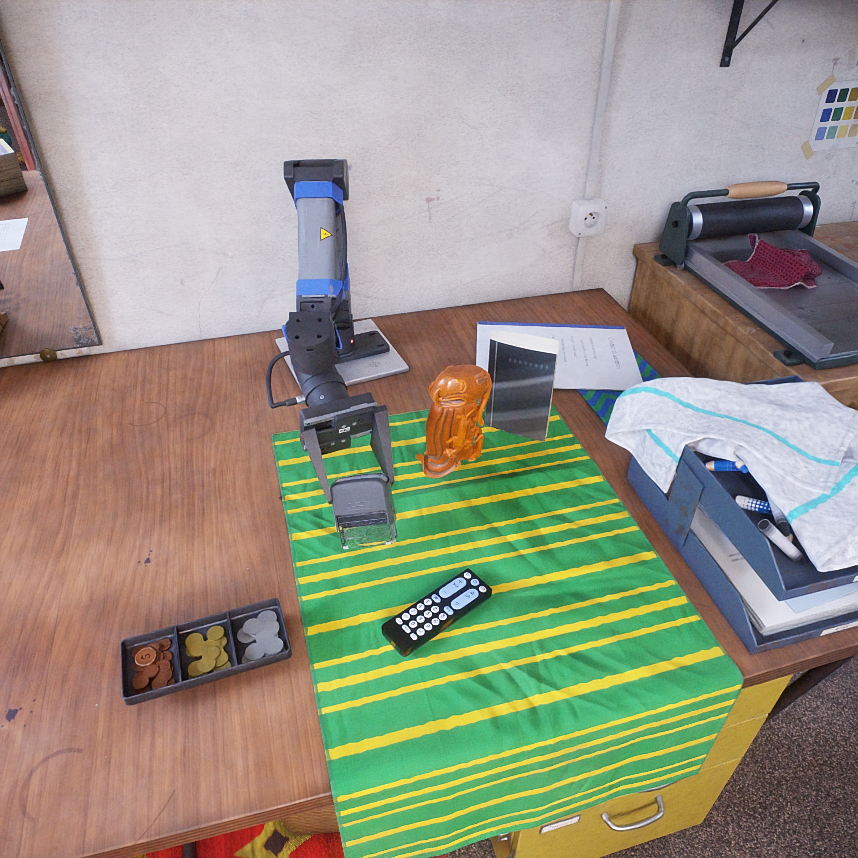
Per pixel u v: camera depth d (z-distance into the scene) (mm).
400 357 1350
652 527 1006
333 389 919
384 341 1378
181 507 1034
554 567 945
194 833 681
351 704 783
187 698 788
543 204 1459
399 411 1228
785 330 1197
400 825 783
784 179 1583
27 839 663
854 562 784
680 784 1121
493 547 974
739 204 1428
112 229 1253
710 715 836
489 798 806
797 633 856
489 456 1130
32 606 887
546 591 912
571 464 1113
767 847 1328
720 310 1323
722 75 1389
